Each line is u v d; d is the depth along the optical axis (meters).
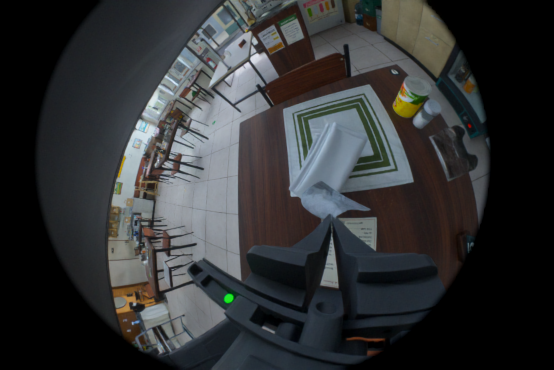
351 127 0.306
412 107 0.173
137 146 3.732
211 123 2.472
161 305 1.673
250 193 0.439
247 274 0.333
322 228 0.071
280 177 0.393
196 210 1.847
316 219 0.291
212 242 1.428
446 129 0.104
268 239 0.344
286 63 1.288
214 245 1.392
